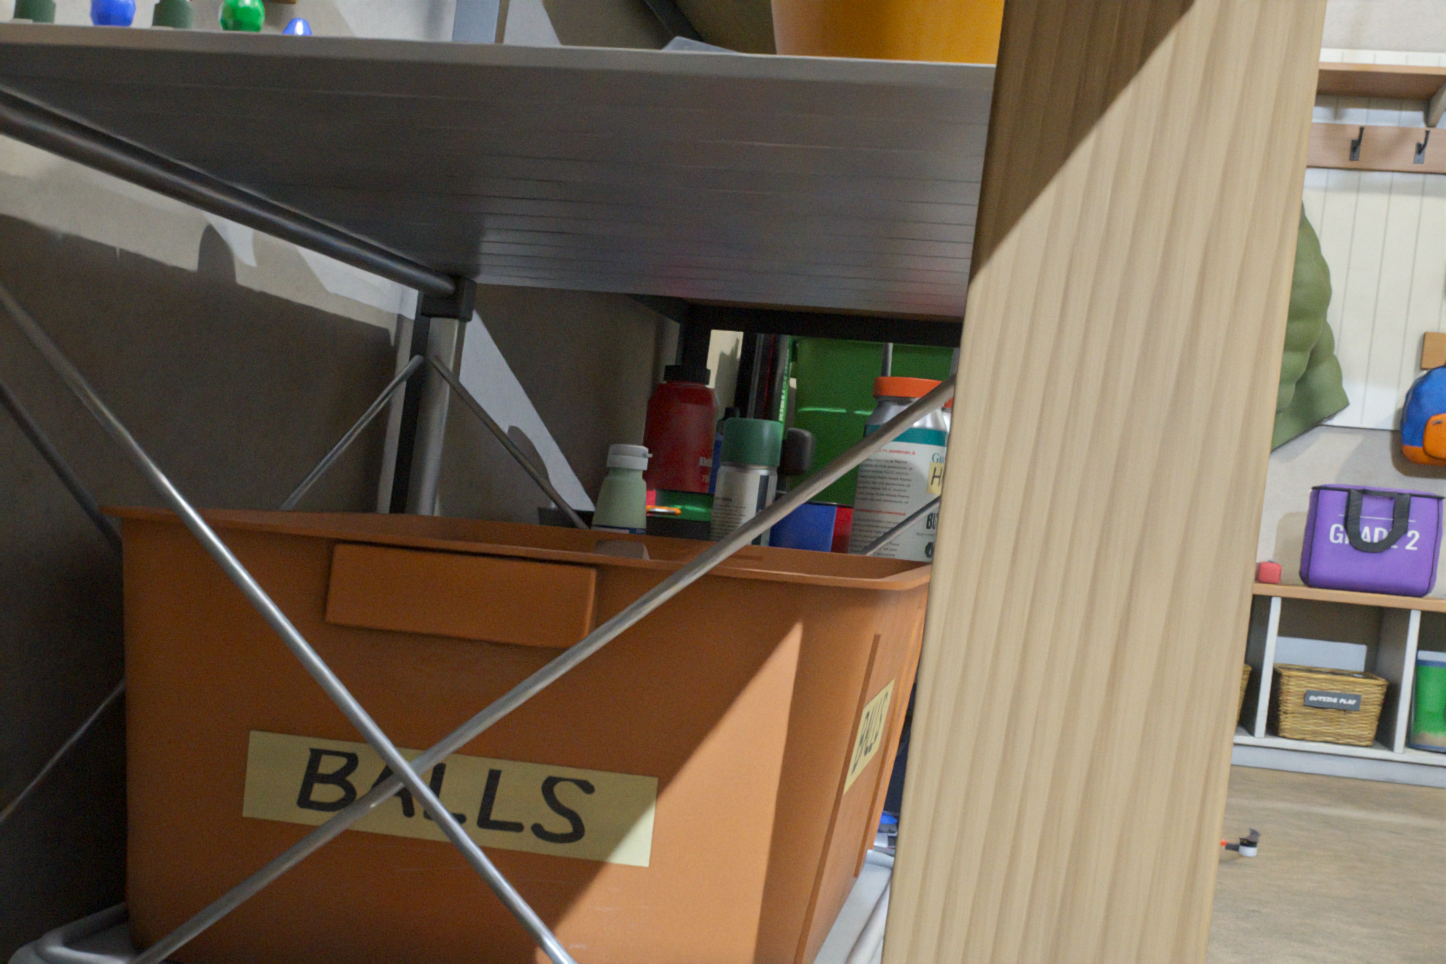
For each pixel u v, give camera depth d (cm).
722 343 287.4
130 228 110.1
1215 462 51.4
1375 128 423.2
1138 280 51.9
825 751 81.8
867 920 109.6
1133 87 52.2
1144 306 51.9
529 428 193.8
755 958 82.2
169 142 94.2
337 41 71.6
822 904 92.4
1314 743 386.6
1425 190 422.4
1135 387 51.8
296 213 114.1
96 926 91.1
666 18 216.0
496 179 96.5
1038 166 52.6
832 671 81.0
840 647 80.9
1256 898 242.9
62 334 104.3
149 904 86.8
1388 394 422.3
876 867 126.5
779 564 130.2
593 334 213.6
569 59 69.8
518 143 85.8
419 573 81.8
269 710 84.8
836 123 75.1
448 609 81.5
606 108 76.3
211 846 85.8
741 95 71.6
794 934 83.4
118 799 117.4
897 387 149.7
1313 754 388.3
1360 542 386.8
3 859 105.2
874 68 67.7
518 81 72.7
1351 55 426.5
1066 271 52.3
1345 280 424.9
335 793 84.4
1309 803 341.3
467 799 83.3
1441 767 383.5
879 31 73.3
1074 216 52.3
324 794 84.5
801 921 83.7
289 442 135.8
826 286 129.3
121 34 73.3
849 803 94.4
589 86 72.4
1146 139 52.0
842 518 186.1
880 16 73.2
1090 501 51.9
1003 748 52.1
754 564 130.5
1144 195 52.0
